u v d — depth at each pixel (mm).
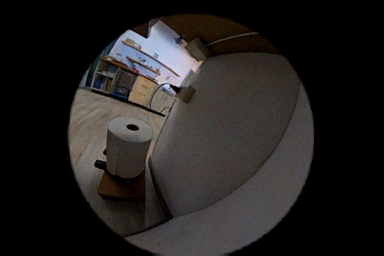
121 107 1025
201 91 274
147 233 94
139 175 336
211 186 174
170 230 92
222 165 170
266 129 111
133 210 202
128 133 203
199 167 217
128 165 218
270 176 55
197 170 219
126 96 1270
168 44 1162
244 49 128
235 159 151
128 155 199
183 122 315
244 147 142
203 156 215
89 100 448
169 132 386
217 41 149
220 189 155
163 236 65
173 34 953
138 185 283
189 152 258
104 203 122
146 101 1614
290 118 69
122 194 189
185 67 1971
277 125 92
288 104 70
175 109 392
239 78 164
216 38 140
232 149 161
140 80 1208
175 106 400
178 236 56
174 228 98
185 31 142
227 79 195
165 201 314
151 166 485
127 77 1244
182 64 1848
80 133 202
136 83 1195
